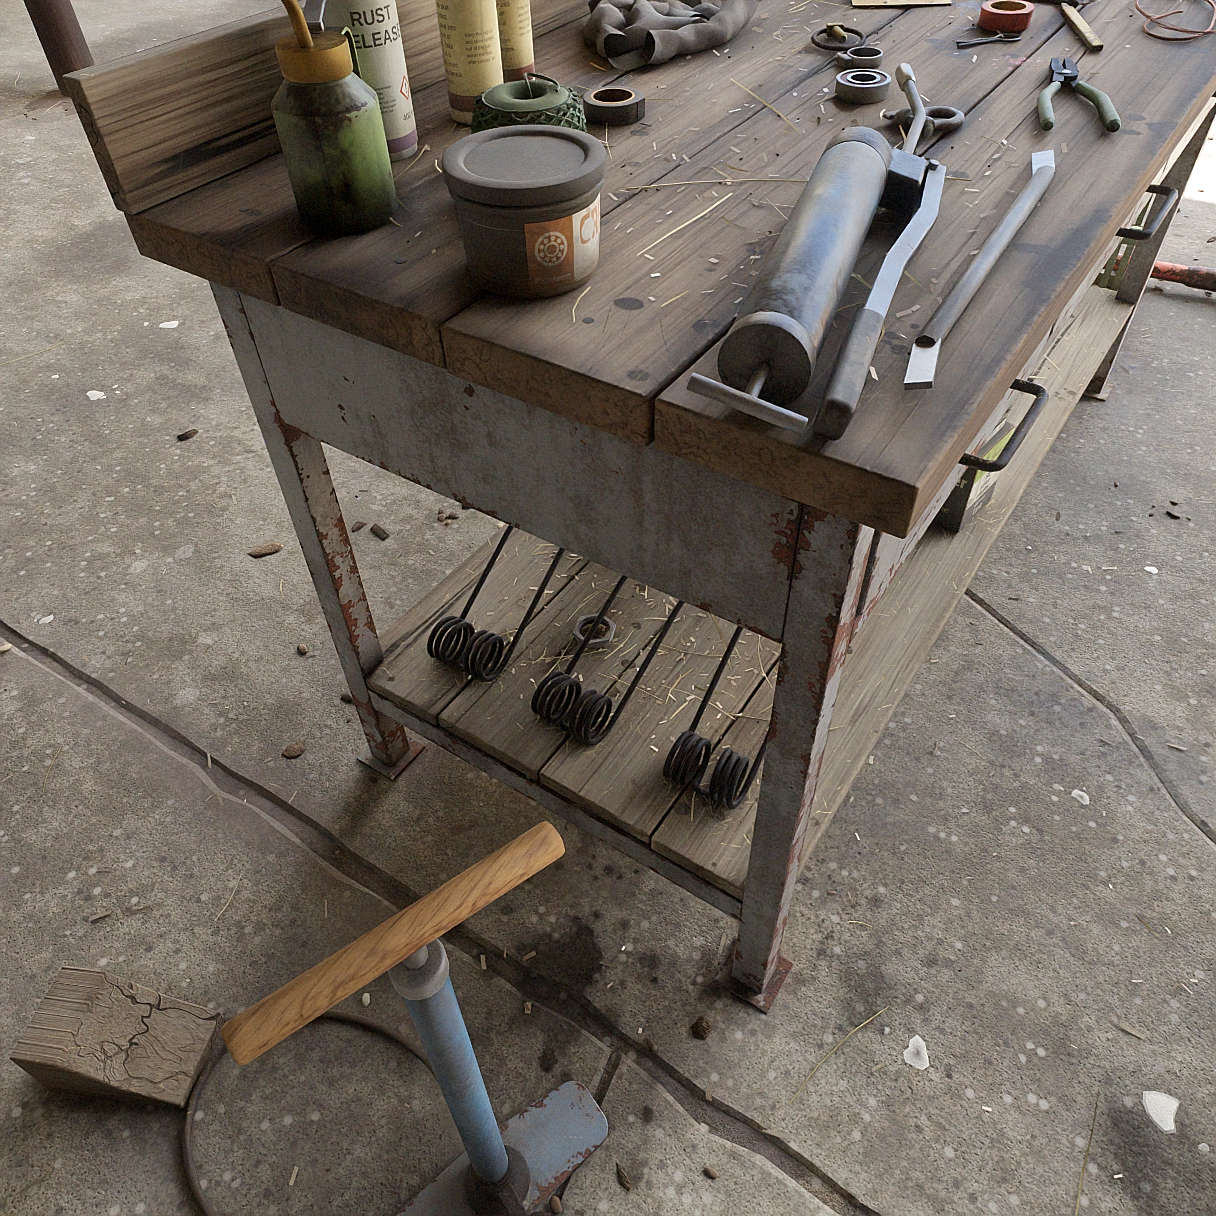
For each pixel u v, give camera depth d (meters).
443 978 0.641
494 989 1.147
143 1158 1.035
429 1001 0.649
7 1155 1.043
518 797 1.335
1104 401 1.965
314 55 0.694
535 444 0.749
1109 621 1.539
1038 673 1.468
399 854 1.278
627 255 0.734
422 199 0.817
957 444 0.575
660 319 0.665
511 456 0.776
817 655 0.713
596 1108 1.048
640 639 1.266
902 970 1.151
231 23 0.829
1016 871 1.238
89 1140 1.050
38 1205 1.010
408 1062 1.093
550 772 1.121
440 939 1.196
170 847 1.296
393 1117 1.054
